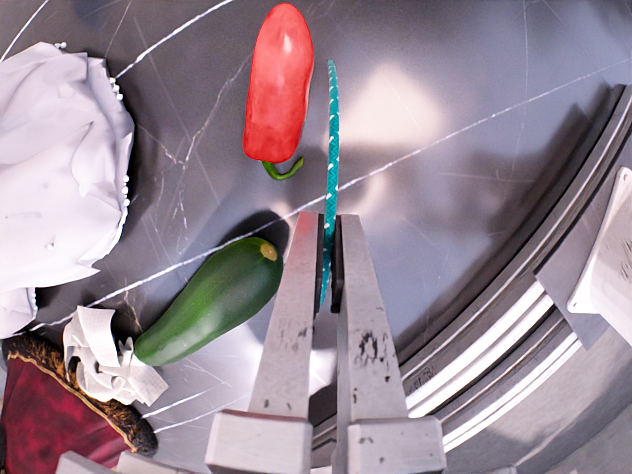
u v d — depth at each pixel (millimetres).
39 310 262
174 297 240
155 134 187
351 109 180
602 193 147
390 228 212
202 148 192
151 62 166
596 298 163
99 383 247
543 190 195
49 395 251
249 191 203
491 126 179
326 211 96
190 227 214
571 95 161
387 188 200
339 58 167
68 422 249
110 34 154
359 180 199
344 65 169
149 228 215
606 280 147
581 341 204
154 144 190
